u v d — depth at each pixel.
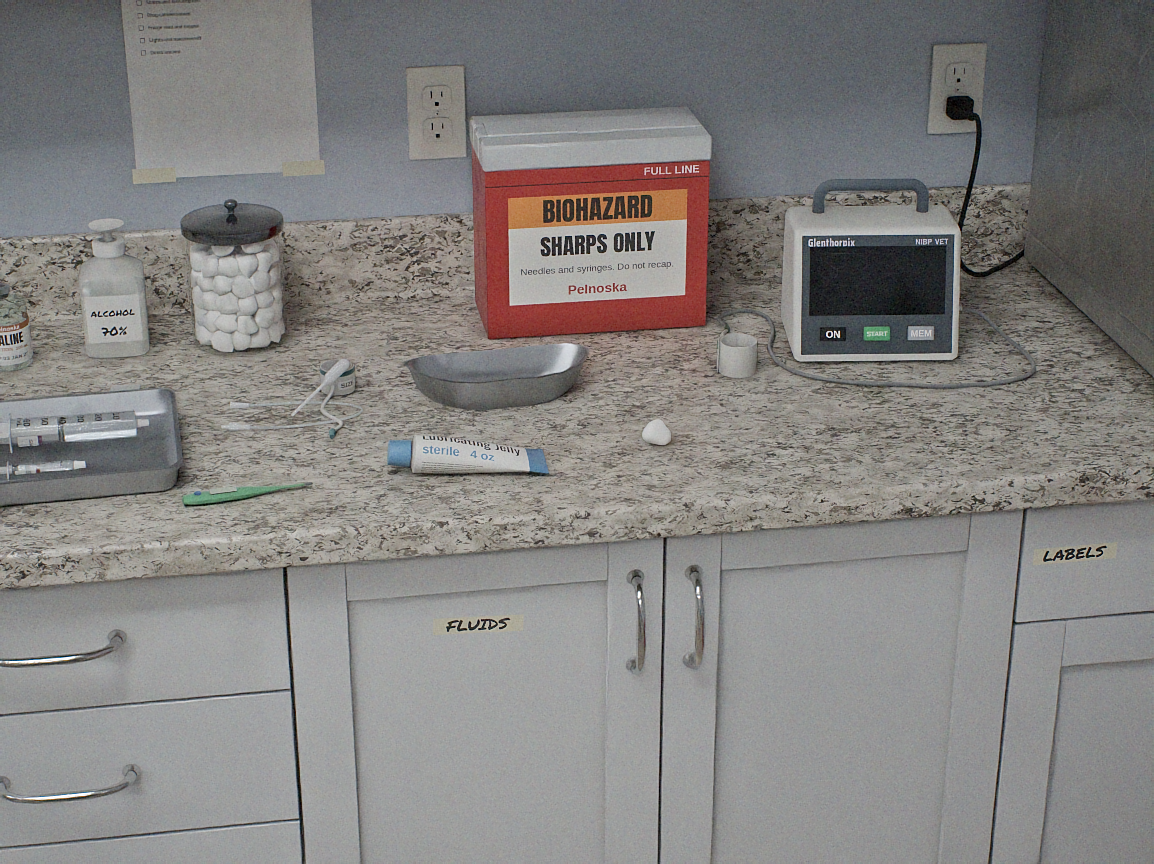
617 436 2.160
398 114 2.462
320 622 2.042
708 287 2.565
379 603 2.054
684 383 2.288
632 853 2.222
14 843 2.088
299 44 2.406
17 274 2.443
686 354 2.366
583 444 2.142
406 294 2.531
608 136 2.342
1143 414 2.211
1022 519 2.131
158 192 2.452
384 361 2.347
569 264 2.381
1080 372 2.317
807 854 2.272
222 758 2.088
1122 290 2.331
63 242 2.437
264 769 2.101
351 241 2.495
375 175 2.488
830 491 2.042
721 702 2.170
